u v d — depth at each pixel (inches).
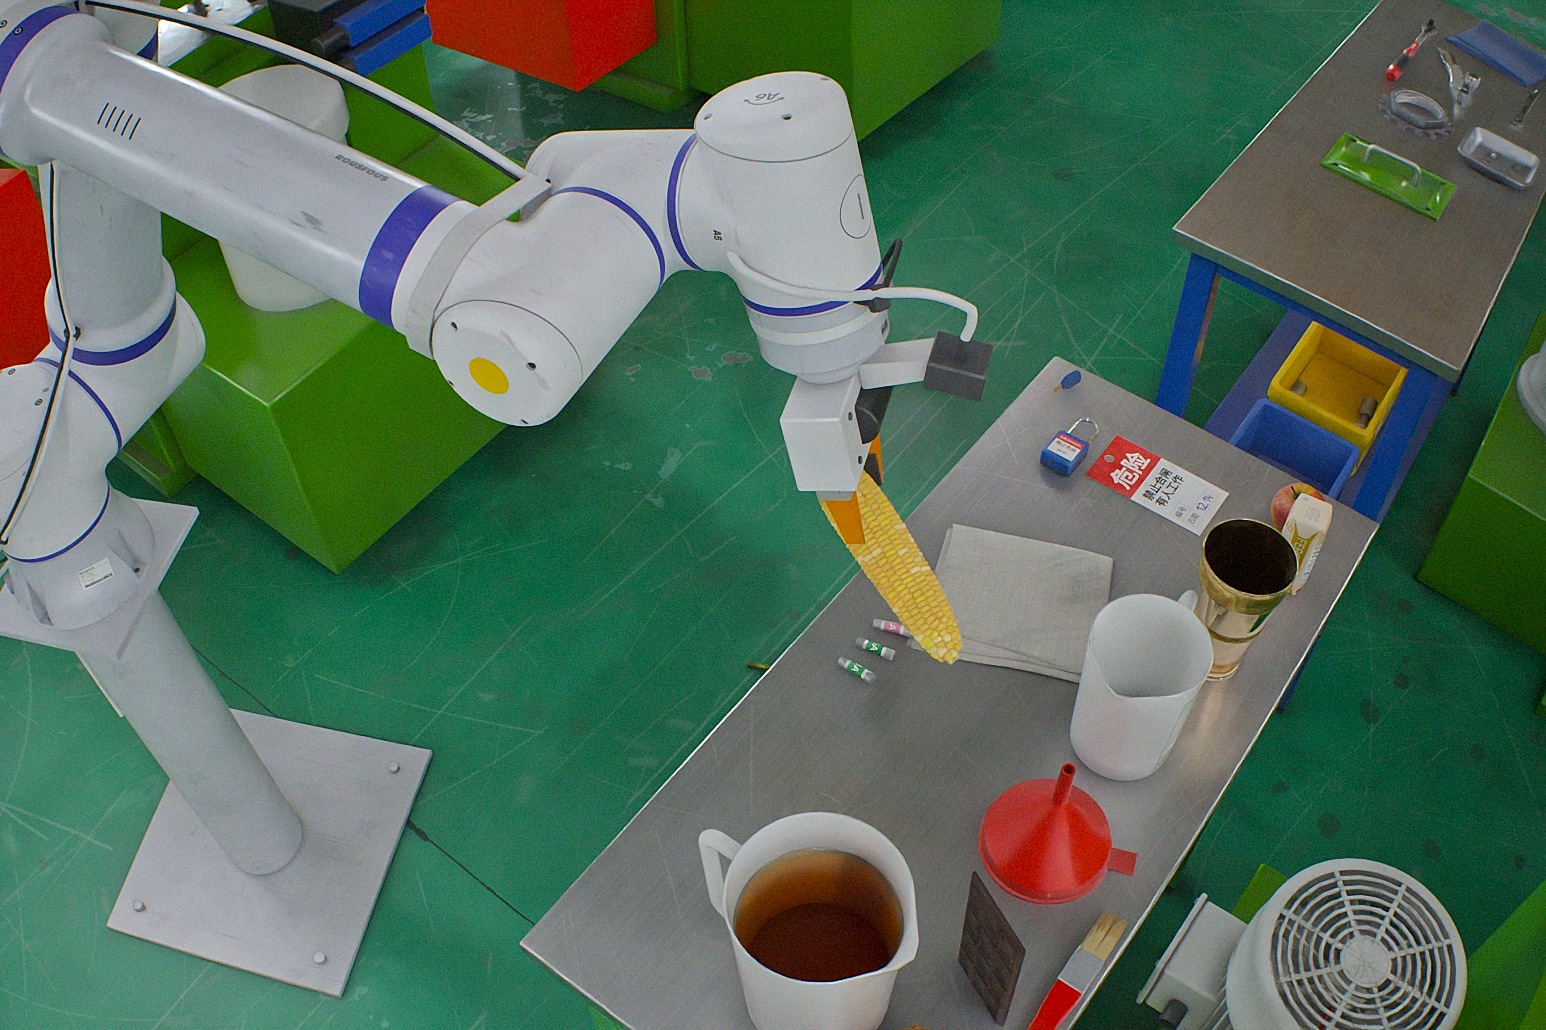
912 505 99.84
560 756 88.56
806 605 94.93
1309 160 70.23
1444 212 67.87
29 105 32.91
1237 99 131.95
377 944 81.19
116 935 81.42
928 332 110.47
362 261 32.54
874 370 37.76
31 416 51.61
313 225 32.48
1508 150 71.36
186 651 67.92
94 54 33.06
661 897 46.26
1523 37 145.89
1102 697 44.84
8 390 52.70
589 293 32.85
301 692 91.89
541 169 35.45
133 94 32.64
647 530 99.12
